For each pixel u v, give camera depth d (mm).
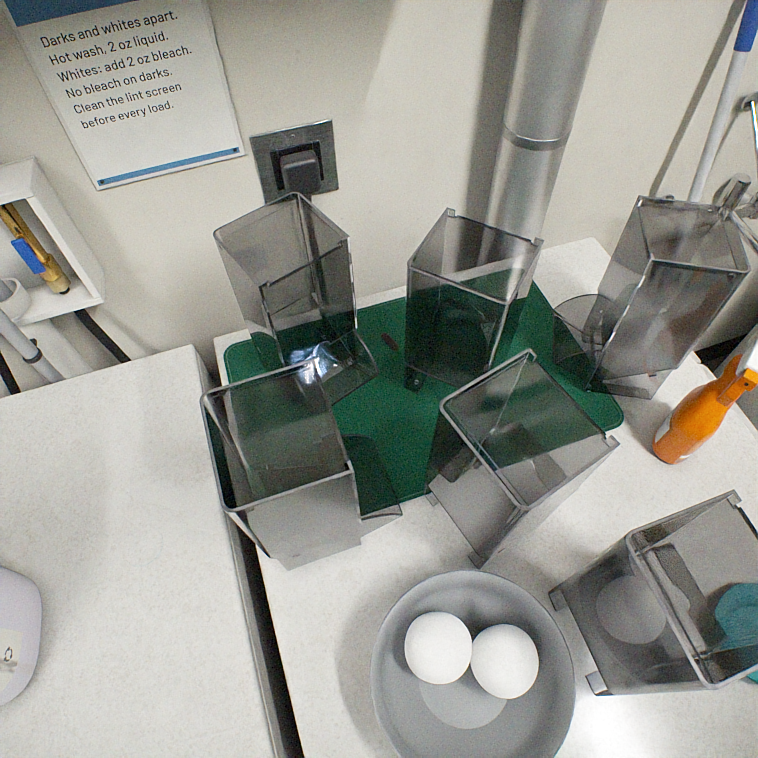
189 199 723
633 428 702
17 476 681
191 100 610
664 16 722
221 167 701
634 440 692
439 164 818
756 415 1520
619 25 713
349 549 622
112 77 559
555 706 489
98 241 726
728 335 1839
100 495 665
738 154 1031
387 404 728
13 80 530
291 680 545
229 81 613
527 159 736
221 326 952
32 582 588
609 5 683
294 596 593
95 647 564
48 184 624
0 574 529
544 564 607
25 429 721
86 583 604
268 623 717
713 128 845
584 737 508
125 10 511
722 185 1100
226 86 611
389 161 783
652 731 508
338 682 544
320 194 791
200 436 710
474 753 487
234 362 774
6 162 596
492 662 488
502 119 738
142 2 511
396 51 649
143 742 513
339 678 546
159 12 524
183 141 647
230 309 925
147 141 631
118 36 528
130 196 689
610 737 507
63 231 635
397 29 627
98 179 648
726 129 959
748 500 641
